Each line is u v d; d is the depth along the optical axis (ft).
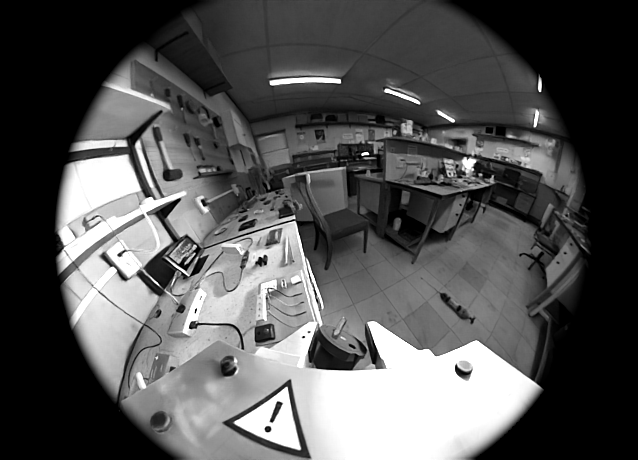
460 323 1.683
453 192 2.208
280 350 0.166
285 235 1.497
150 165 0.694
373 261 4.135
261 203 3.368
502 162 4.137
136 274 0.504
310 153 9.661
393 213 5.930
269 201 3.098
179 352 0.351
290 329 0.570
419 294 2.724
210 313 0.655
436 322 1.974
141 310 0.432
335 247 5.138
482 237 3.641
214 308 0.695
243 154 4.838
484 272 2.374
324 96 5.624
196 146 1.666
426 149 3.500
